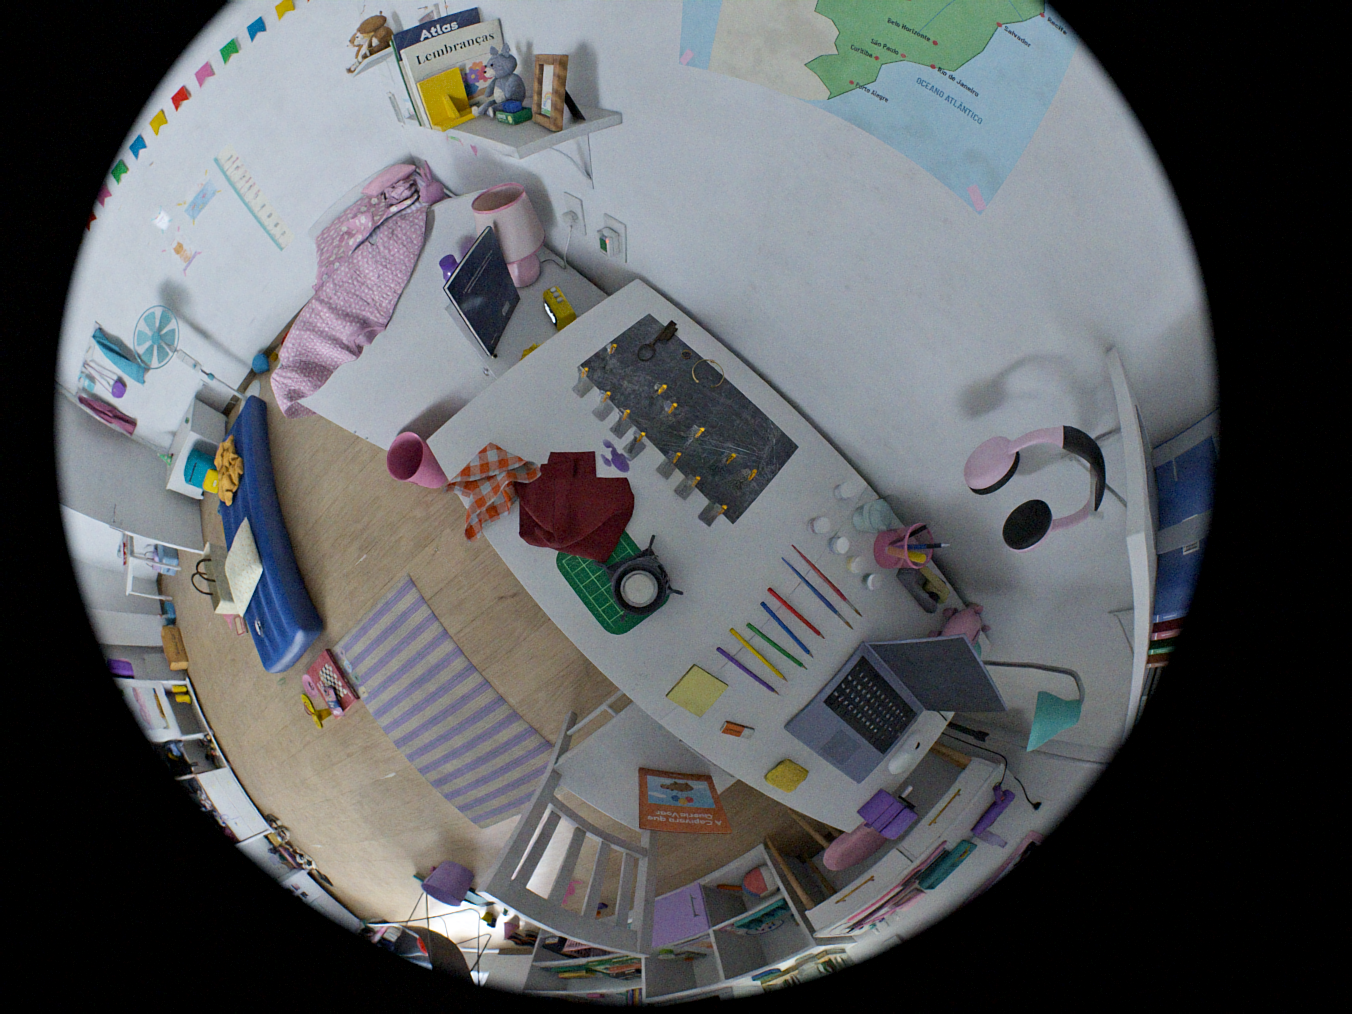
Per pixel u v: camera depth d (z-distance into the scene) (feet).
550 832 1.079
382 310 2.438
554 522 1.640
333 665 2.826
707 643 1.512
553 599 1.602
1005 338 0.687
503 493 1.667
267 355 5.162
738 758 1.202
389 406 3.333
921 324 1.011
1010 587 1.030
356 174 4.458
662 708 1.364
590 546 1.671
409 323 2.853
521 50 1.252
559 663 3.376
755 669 1.439
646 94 1.151
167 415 2.394
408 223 2.059
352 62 2.156
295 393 1.988
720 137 1.122
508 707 3.064
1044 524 0.553
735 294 1.853
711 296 2.039
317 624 2.986
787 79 0.696
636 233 2.136
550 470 1.826
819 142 0.832
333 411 2.653
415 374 3.374
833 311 1.375
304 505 3.936
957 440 1.124
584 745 1.898
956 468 1.198
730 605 1.591
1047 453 0.656
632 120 1.352
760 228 1.374
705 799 1.391
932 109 0.415
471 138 1.368
